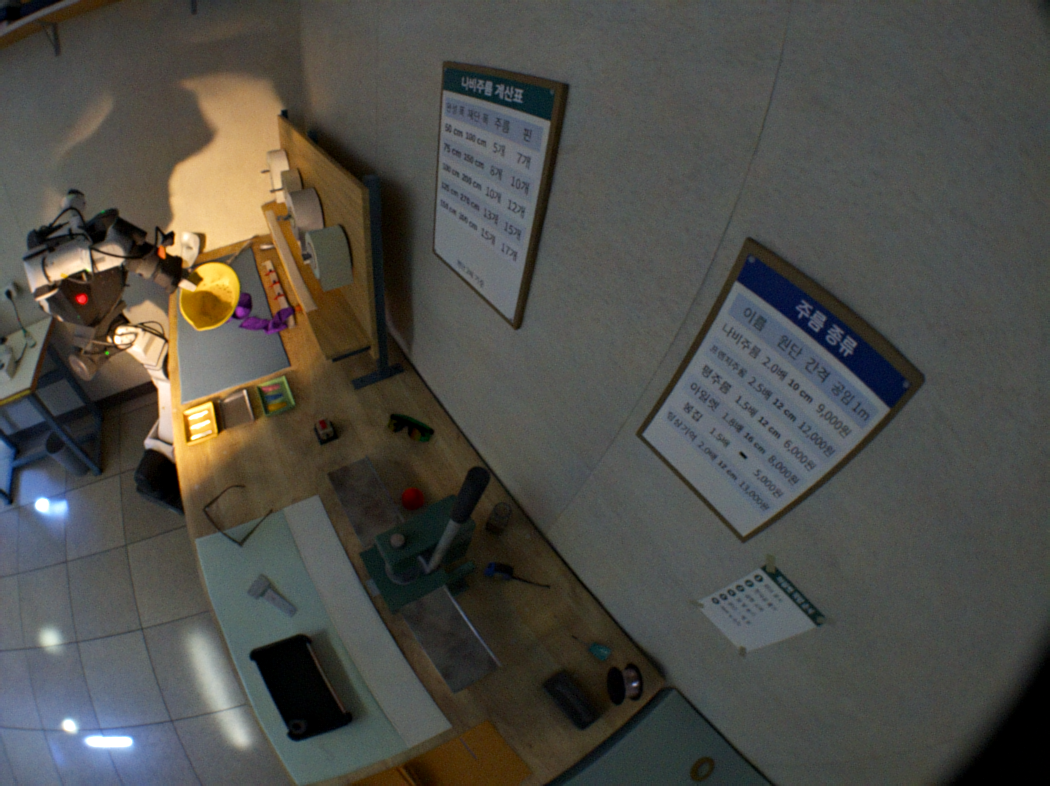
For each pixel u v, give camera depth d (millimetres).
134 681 754
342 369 1226
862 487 231
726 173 311
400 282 1149
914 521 167
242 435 992
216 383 1119
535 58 460
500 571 727
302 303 1182
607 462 598
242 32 1226
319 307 1174
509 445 877
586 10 361
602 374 557
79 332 939
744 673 369
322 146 1481
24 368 1034
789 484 305
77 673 641
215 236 1731
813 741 191
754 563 365
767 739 287
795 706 257
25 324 1220
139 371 1833
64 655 672
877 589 193
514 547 828
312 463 958
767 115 252
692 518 458
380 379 1202
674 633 522
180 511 1328
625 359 510
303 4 1241
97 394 1706
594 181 462
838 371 245
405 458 1002
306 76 1440
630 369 506
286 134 1410
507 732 485
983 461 101
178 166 1421
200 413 1007
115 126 1126
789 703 270
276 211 1692
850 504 244
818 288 251
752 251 302
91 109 1007
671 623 526
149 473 1245
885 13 105
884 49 124
